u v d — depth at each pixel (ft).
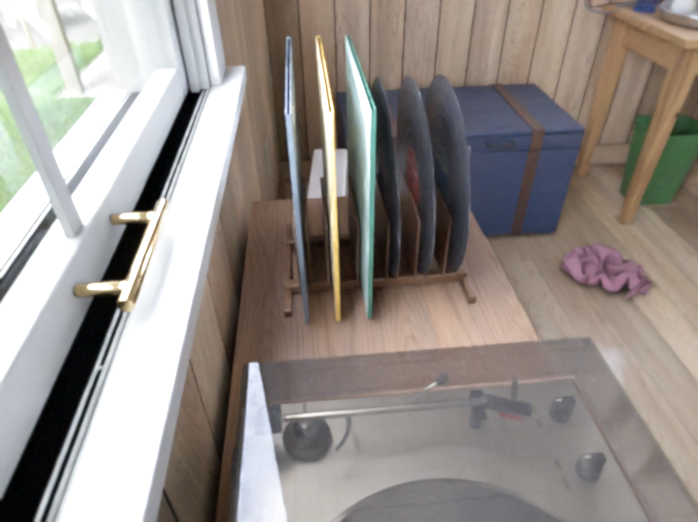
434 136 2.644
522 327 2.480
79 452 0.933
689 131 7.156
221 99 2.321
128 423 0.970
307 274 2.821
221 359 2.303
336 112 7.466
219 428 2.162
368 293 2.334
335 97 7.325
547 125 5.999
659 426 4.506
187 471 1.633
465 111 6.367
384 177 2.477
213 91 2.406
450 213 2.476
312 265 2.884
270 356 2.351
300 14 6.608
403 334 2.452
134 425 0.966
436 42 6.989
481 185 6.282
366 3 6.600
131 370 1.072
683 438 4.409
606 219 7.127
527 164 6.144
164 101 1.974
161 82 2.070
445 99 2.342
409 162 2.601
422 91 6.947
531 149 6.024
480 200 6.417
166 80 2.089
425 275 2.656
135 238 1.455
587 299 5.826
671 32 5.617
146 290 1.275
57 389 1.035
